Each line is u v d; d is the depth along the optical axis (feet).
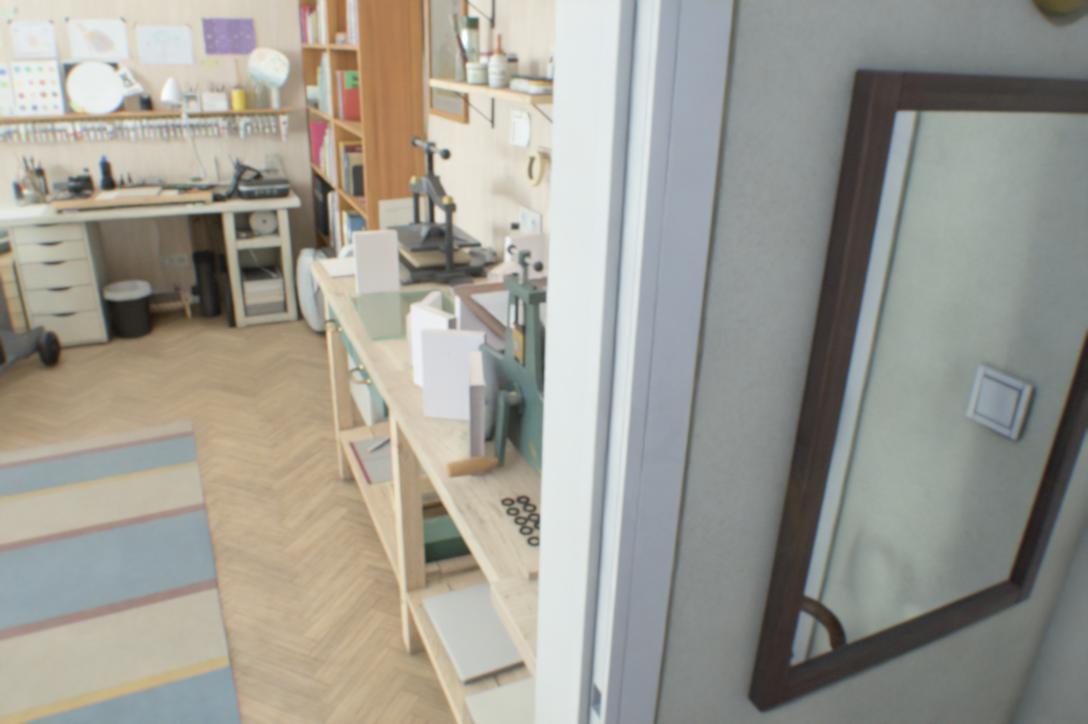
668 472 1.905
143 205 13.359
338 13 12.351
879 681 2.819
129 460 9.850
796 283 1.910
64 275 12.977
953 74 1.790
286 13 15.088
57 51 13.715
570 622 2.291
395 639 7.063
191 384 12.133
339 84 12.477
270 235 14.427
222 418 11.079
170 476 9.526
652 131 1.544
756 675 2.416
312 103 14.715
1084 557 3.112
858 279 1.895
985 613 2.832
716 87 1.569
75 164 14.494
